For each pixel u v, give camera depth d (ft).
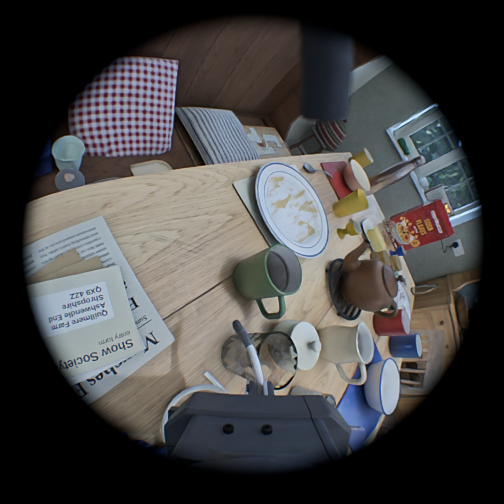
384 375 1.754
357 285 1.572
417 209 2.909
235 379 1.009
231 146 2.740
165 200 1.096
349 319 1.713
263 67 2.772
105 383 0.665
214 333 1.027
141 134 2.035
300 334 1.058
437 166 5.004
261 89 3.264
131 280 0.847
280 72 3.041
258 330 1.192
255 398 0.420
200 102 2.891
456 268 5.105
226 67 2.472
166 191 1.116
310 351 1.047
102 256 0.805
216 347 1.009
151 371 0.800
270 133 3.948
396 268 2.139
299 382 1.248
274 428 0.326
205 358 0.957
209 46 2.030
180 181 1.192
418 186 5.086
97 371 0.645
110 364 0.680
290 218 1.685
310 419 0.350
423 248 5.608
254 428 0.327
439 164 4.901
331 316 1.663
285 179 1.786
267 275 0.954
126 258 0.888
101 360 0.661
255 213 1.467
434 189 4.925
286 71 3.075
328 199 2.319
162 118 2.099
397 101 4.698
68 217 0.782
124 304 0.772
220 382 0.959
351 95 5.391
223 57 2.286
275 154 3.793
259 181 1.495
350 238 2.350
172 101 2.090
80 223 0.785
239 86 2.954
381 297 1.479
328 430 0.347
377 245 2.624
